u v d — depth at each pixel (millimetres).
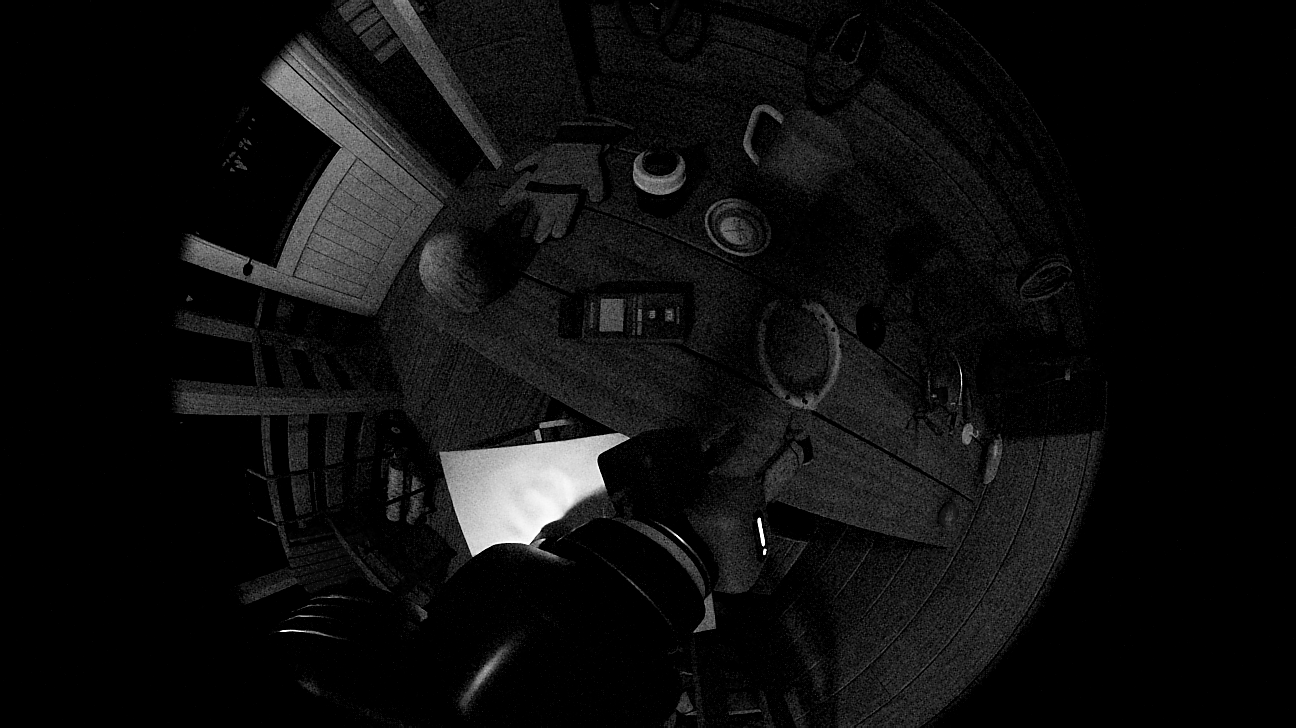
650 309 317
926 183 214
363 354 1321
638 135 382
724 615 860
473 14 152
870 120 199
